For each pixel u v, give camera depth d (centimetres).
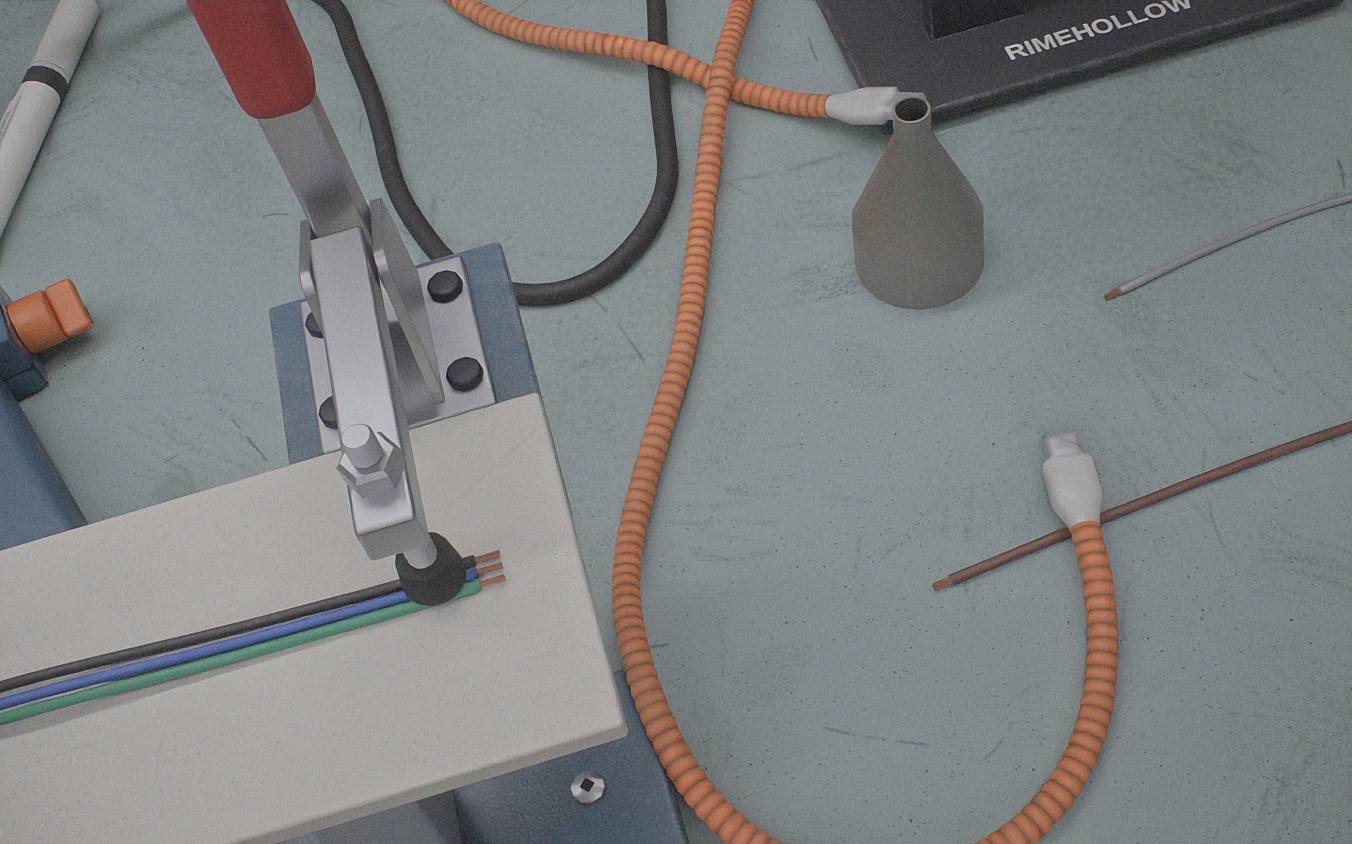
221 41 29.0
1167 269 48.8
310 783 30.0
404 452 29.0
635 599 43.5
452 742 30.1
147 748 30.9
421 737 30.2
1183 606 42.5
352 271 31.7
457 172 56.0
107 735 31.2
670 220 53.2
